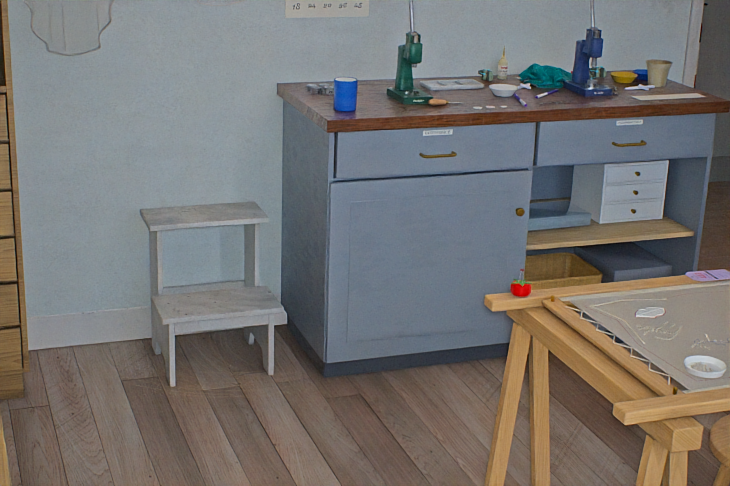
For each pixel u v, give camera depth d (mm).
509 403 2705
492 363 4244
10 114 3559
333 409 3870
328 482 3440
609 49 4613
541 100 4075
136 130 4116
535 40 4499
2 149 3566
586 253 4599
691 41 4704
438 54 4390
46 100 3987
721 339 2455
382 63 4331
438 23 4353
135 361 4165
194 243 4312
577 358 2418
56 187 4088
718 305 2633
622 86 4346
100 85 4029
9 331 3746
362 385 4042
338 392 3986
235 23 4112
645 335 2462
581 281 4392
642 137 4120
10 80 3529
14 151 3596
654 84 4358
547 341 2534
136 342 4316
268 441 3657
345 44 4263
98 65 4007
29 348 4220
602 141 4073
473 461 3578
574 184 4563
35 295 4182
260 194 4335
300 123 4048
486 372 4170
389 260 3946
